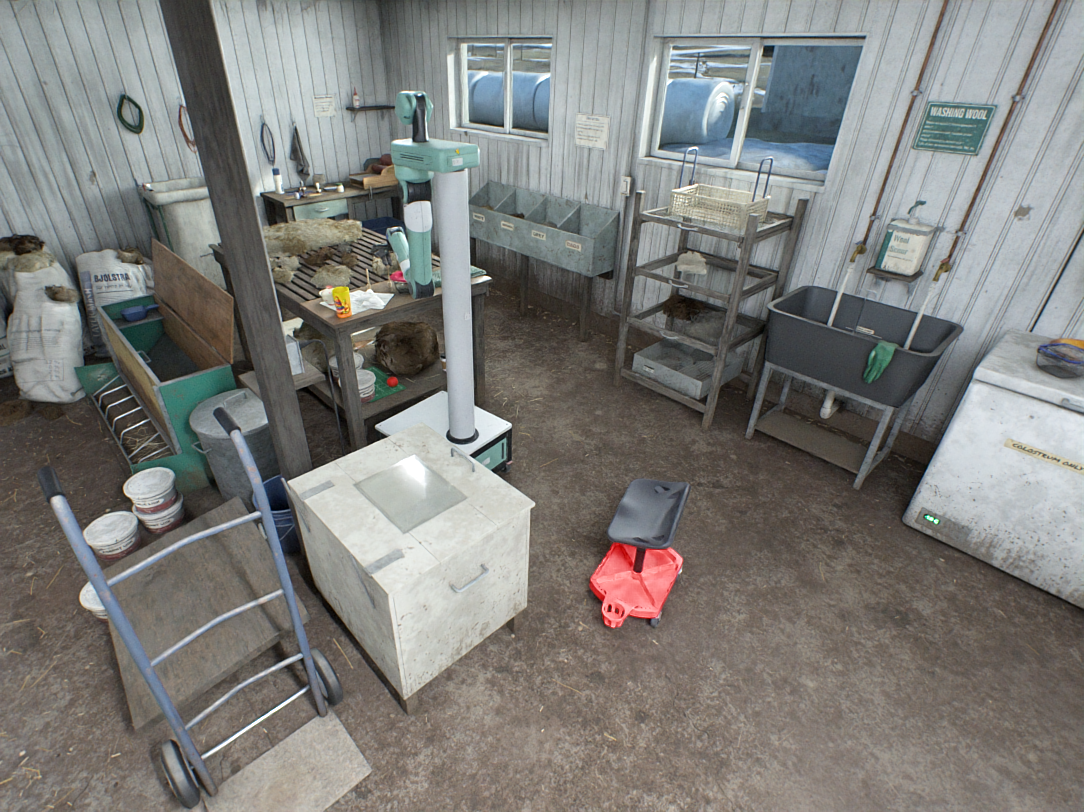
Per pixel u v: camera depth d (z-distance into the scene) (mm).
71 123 4023
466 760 1792
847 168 2876
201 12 1358
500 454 2876
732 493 2881
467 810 1674
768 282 3202
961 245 2648
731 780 1750
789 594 2350
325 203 4942
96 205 4301
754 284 3101
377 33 5173
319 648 2119
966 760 1806
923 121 2588
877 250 2908
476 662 2077
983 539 2435
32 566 2437
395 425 2834
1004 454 2271
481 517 1809
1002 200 2491
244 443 1346
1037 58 2266
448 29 4575
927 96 2550
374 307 2776
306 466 2085
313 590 2337
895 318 2898
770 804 1695
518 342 4330
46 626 2187
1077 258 2382
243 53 4545
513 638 2163
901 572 2455
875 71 2654
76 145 4087
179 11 1330
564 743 1838
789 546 2577
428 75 4943
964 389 2839
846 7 2654
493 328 4541
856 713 1931
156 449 3097
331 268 3015
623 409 3541
